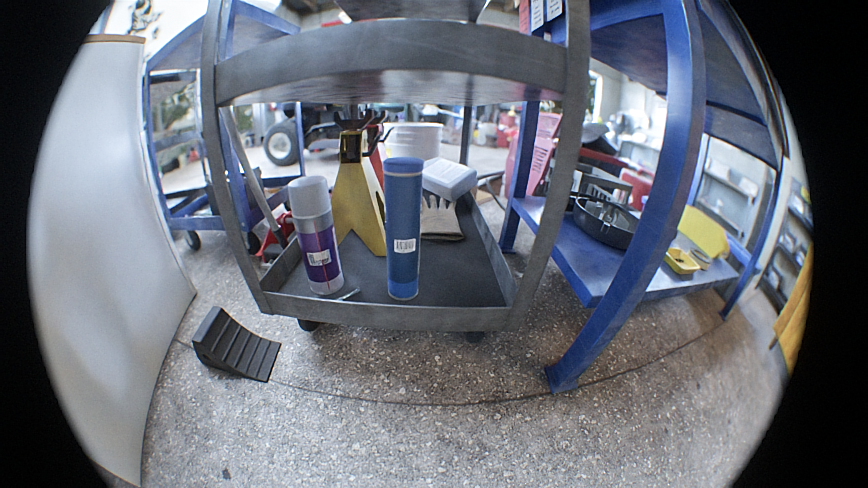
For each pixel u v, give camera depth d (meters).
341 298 0.392
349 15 0.507
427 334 0.489
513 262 0.731
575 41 0.137
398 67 0.172
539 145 0.910
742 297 0.403
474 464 0.253
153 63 0.240
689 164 0.127
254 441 0.237
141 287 0.268
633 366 0.358
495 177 1.239
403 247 0.347
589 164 1.001
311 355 0.418
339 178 0.465
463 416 0.330
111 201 0.171
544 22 0.392
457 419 0.326
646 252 0.198
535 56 0.157
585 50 0.140
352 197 0.478
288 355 0.408
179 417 0.203
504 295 0.416
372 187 0.503
